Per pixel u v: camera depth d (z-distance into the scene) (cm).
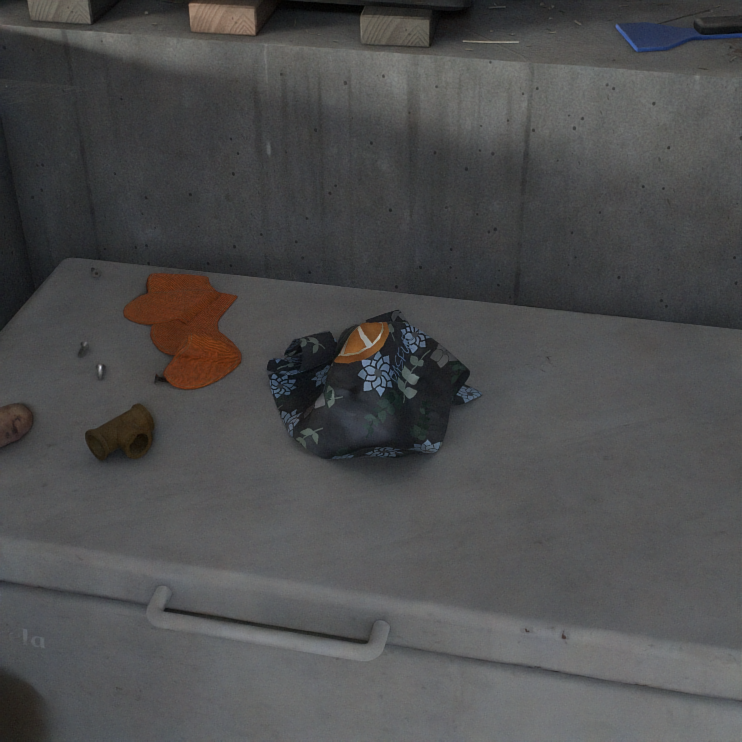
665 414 138.0
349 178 161.0
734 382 143.0
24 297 180.5
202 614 122.9
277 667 123.6
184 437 135.3
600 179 153.3
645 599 114.3
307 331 152.9
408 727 124.3
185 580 118.5
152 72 158.7
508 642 113.3
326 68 153.0
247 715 129.1
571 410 138.8
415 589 115.7
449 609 113.8
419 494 127.0
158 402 140.8
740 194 150.3
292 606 117.0
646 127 148.1
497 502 125.8
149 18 160.6
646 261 158.3
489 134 153.2
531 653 113.4
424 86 151.5
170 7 164.2
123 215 172.3
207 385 143.5
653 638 110.5
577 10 161.6
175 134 163.1
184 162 165.2
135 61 158.3
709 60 146.2
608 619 112.3
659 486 127.7
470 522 123.3
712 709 113.4
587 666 112.8
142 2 166.0
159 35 155.9
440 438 133.2
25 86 164.0
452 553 119.7
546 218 158.0
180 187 167.6
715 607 113.4
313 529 122.7
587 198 155.1
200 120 161.1
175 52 156.3
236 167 163.9
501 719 120.5
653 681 112.0
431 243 163.8
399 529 122.6
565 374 144.6
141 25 158.4
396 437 133.9
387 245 165.5
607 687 115.1
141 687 130.4
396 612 114.6
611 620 112.2
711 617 112.4
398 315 146.5
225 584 117.7
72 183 171.2
